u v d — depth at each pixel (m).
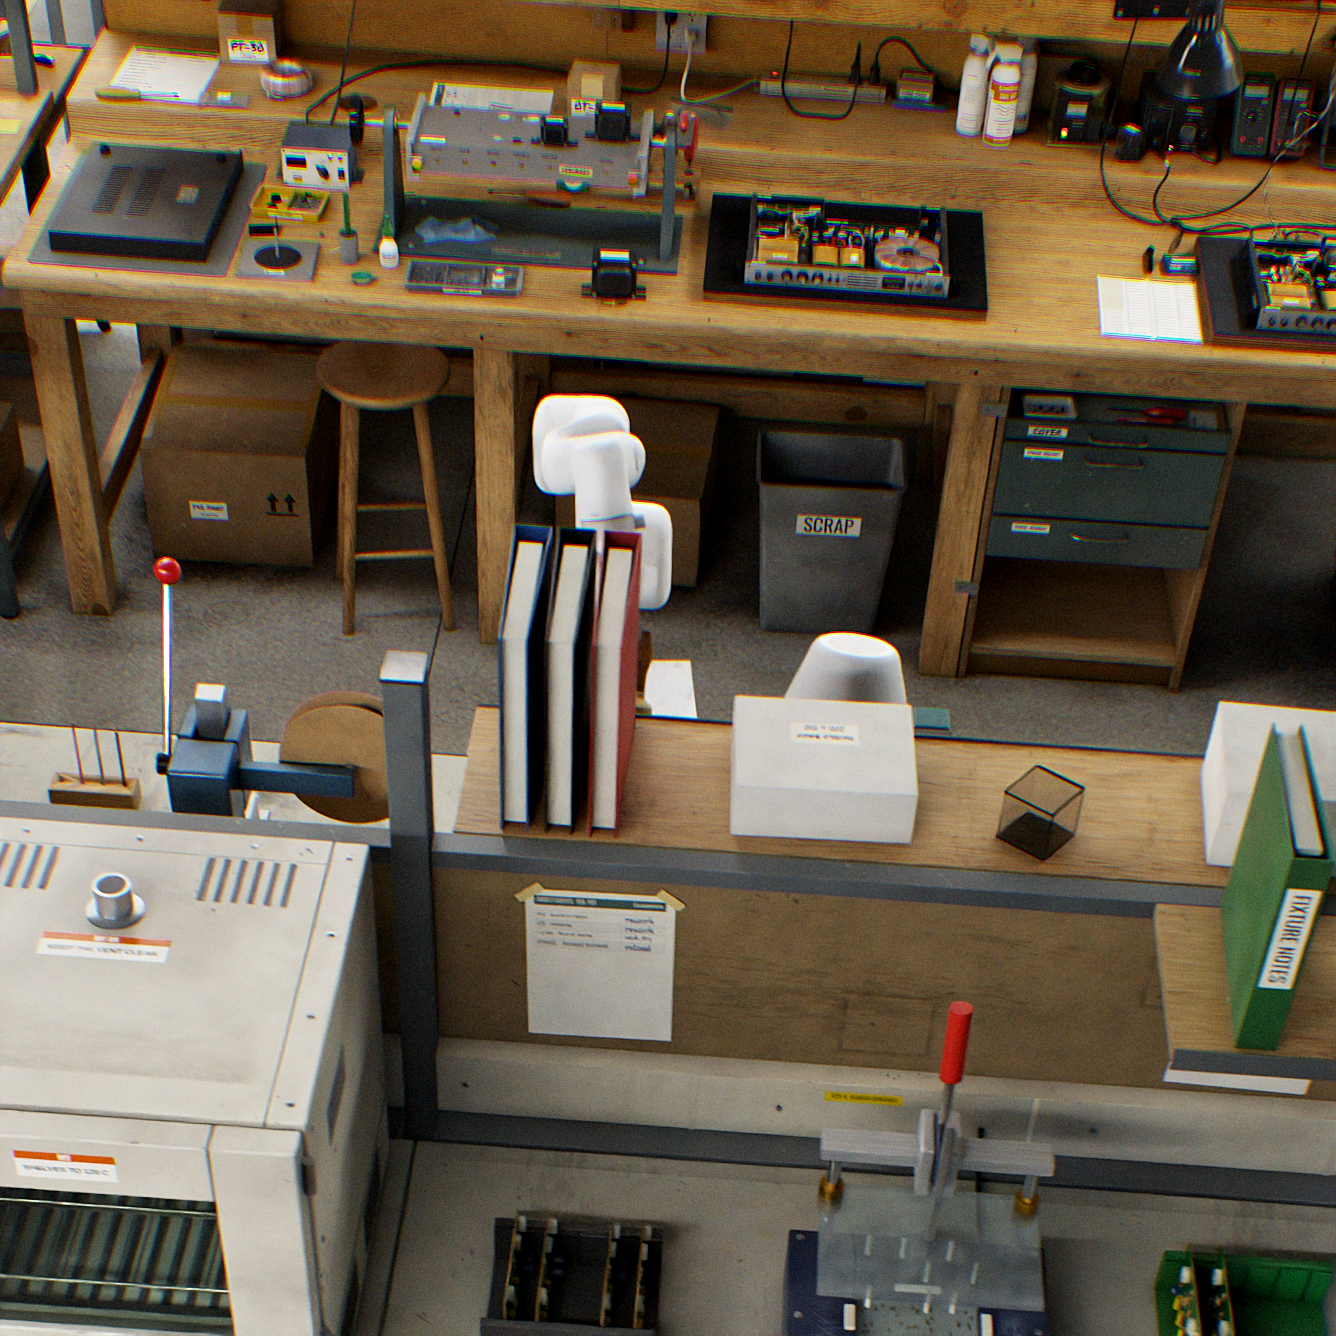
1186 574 5.624
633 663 3.133
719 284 5.069
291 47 5.643
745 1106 3.352
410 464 6.280
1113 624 5.764
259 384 5.933
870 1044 3.300
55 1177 2.611
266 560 5.921
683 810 3.154
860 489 5.501
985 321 5.068
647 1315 3.150
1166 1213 3.330
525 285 5.084
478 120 5.086
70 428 5.383
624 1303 3.163
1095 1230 3.302
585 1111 3.378
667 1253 3.237
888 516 5.559
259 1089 2.624
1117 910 3.083
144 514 6.058
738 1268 3.224
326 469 6.069
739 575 5.995
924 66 5.576
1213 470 5.284
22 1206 3.059
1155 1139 3.354
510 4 5.561
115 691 5.546
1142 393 5.130
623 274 5.003
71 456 5.435
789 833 3.119
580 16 5.571
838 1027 3.280
